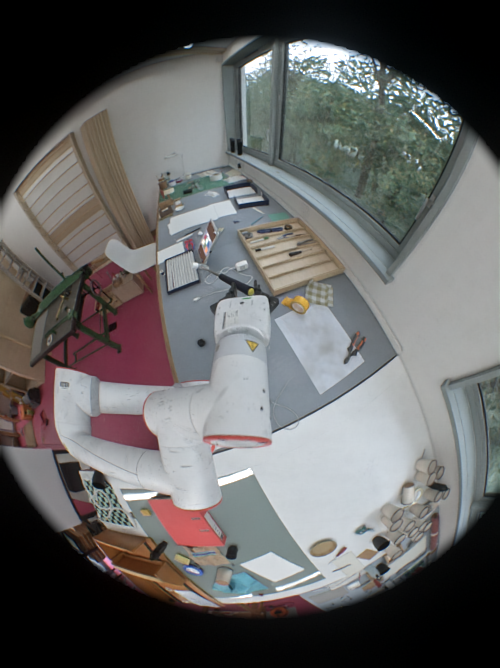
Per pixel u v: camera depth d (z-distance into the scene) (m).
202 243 0.984
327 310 0.892
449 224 0.294
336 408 0.695
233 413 0.160
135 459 0.173
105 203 1.472
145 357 1.641
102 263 2.258
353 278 0.948
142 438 1.288
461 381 0.381
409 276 0.584
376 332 0.845
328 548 0.348
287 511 0.491
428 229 0.392
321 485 0.545
